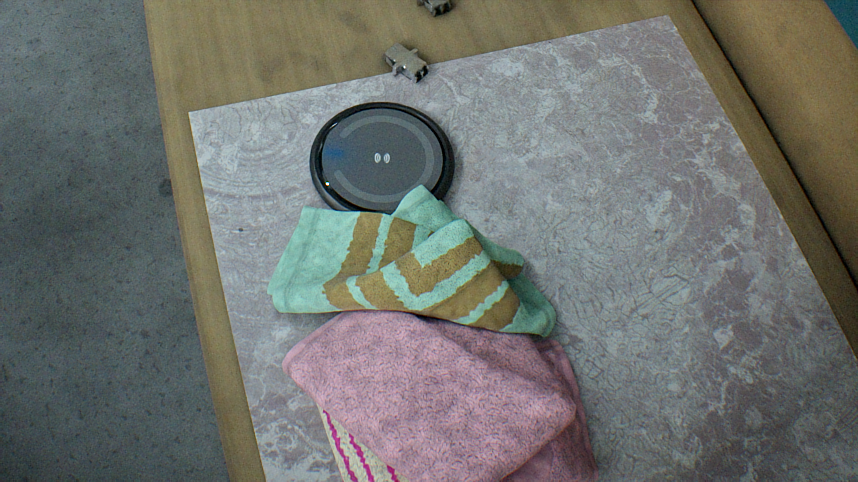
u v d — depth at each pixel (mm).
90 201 1611
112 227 1579
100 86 1779
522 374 508
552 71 703
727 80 700
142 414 1358
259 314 570
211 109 674
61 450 1309
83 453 1308
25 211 1591
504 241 608
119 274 1519
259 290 581
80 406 1360
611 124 671
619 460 507
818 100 614
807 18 613
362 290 531
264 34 723
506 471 451
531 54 713
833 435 510
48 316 1460
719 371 544
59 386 1380
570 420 475
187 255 599
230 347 556
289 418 525
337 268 578
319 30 727
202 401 1378
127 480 1285
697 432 517
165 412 1363
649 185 637
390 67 704
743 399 530
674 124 671
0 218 1578
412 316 524
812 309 570
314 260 588
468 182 638
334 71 701
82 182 1636
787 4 634
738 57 711
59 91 1768
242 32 724
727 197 630
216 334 561
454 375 488
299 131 663
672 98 687
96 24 1882
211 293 580
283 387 538
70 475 1283
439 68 703
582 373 546
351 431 483
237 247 601
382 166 632
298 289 558
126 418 1352
